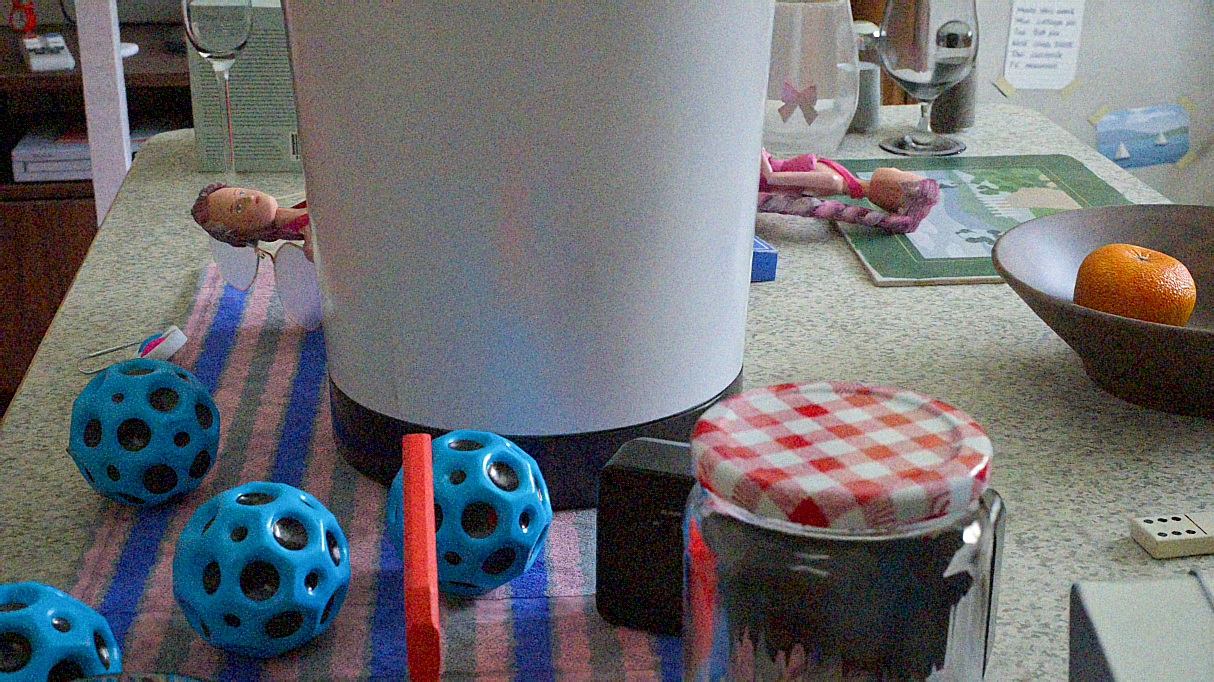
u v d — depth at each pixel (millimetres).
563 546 773
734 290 823
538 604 725
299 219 1002
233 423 902
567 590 736
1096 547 779
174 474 793
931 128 1487
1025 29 2570
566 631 705
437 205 753
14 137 2978
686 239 780
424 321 778
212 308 1064
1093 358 920
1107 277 951
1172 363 874
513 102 729
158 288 1113
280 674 676
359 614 718
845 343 1015
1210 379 879
